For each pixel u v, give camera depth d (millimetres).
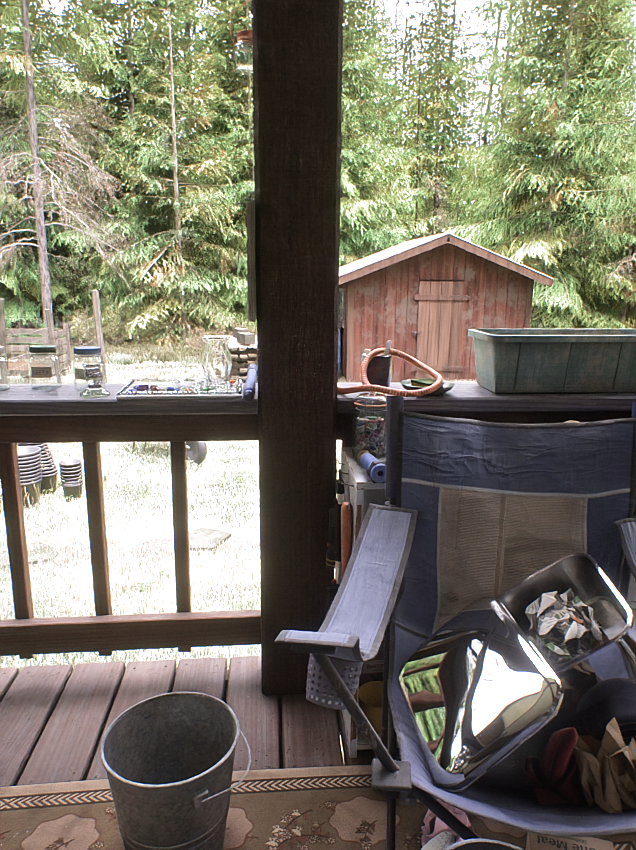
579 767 945
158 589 4076
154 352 14549
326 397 1522
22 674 1784
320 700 945
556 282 16108
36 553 4565
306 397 1518
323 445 1550
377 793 1380
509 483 1258
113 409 1492
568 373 1603
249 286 1421
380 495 1638
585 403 1589
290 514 1585
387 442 1247
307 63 1349
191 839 1135
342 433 1589
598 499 1219
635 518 1201
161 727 1303
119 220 18088
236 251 18999
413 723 1082
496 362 1576
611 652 974
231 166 17460
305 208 1417
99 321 9859
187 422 1611
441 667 1109
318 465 1561
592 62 15418
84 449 1644
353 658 921
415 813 1330
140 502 5577
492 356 1581
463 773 940
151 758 1297
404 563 1164
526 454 1266
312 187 1408
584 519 1225
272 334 1476
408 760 963
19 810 1331
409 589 1285
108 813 1323
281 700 1690
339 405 1535
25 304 20616
